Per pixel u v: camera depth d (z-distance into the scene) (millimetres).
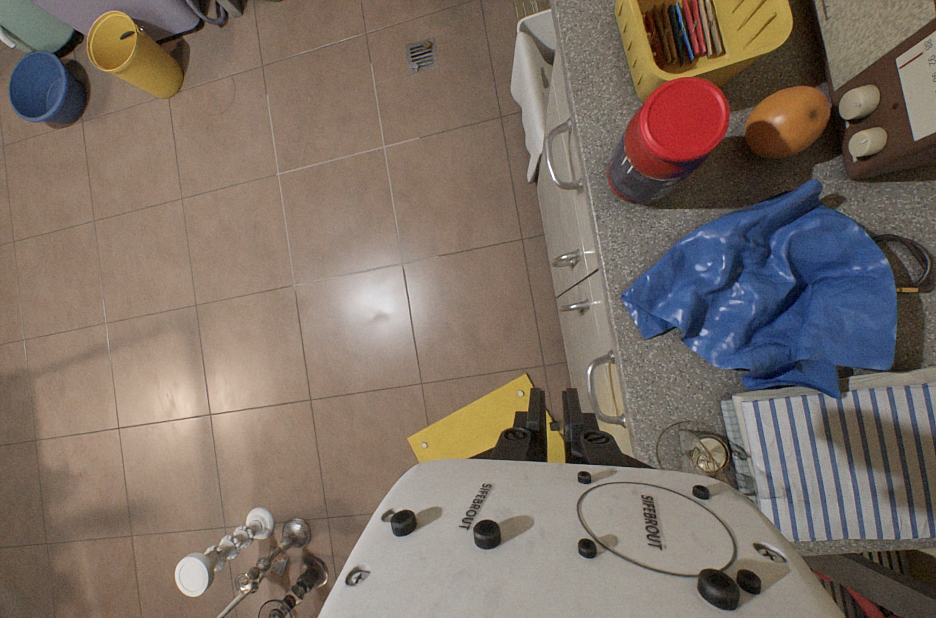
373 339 1427
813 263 424
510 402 1325
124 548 1591
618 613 63
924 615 404
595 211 477
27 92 1649
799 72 442
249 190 1527
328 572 1438
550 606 65
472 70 1384
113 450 1610
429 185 1403
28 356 1696
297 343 1478
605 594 66
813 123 385
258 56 1533
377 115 1442
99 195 1649
